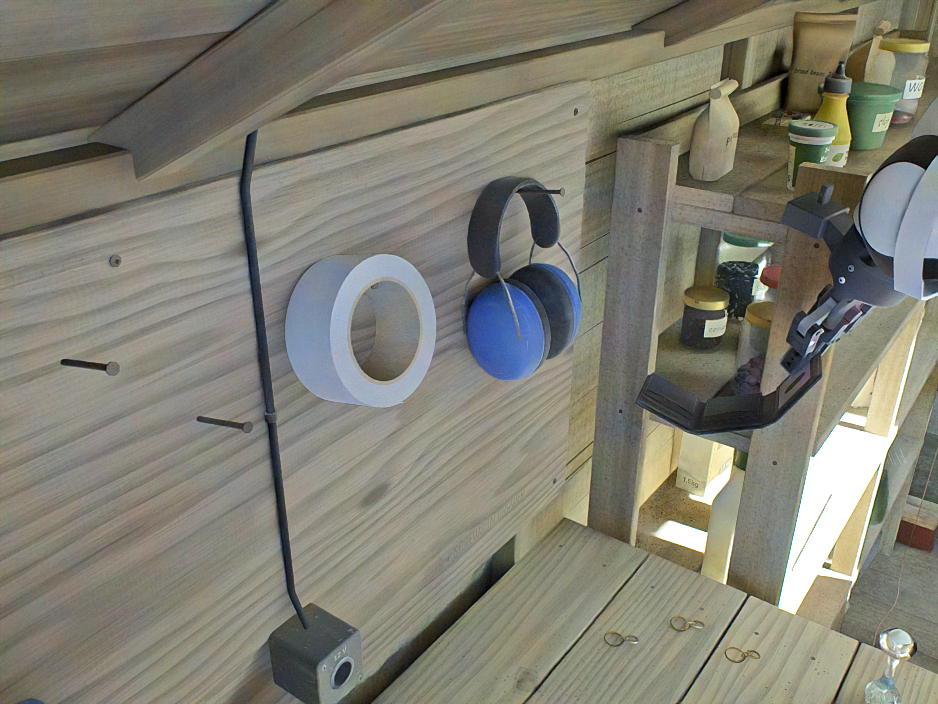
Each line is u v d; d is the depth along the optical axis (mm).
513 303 815
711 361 1246
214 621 687
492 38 785
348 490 783
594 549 1157
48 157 514
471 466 951
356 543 815
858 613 2276
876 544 2371
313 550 765
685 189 1034
